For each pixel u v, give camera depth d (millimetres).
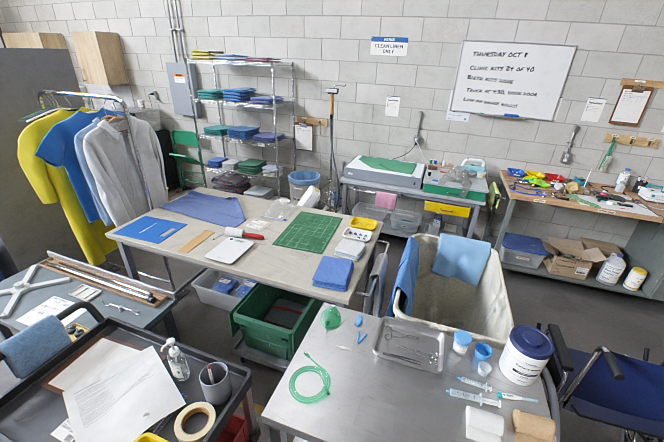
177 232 1798
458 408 942
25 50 2074
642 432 1158
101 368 1031
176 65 3652
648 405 1139
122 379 998
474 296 1981
